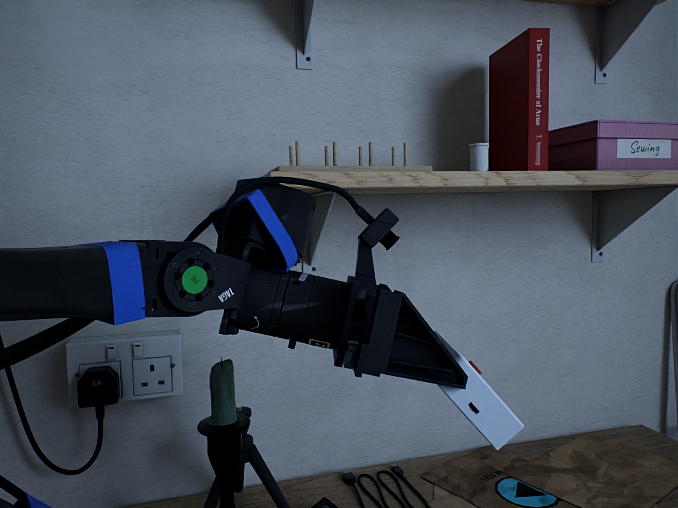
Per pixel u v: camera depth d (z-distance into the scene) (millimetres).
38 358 725
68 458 744
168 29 741
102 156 729
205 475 799
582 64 929
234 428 574
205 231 773
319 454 846
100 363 711
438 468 835
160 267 379
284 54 787
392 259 857
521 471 816
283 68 788
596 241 961
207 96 761
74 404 706
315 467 846
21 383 722
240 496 771
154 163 748
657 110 980
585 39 927
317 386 837
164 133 749
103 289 350
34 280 321
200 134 762
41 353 726
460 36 862
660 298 1013
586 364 977
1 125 694
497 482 788
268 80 783
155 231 755
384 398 870
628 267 987
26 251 323
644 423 1023
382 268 854
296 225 461
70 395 704
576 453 880
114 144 732
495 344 921
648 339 1012
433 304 883
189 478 792
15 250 323
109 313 355
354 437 861
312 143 808
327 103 810
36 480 735
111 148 731
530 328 938
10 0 688
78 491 751
